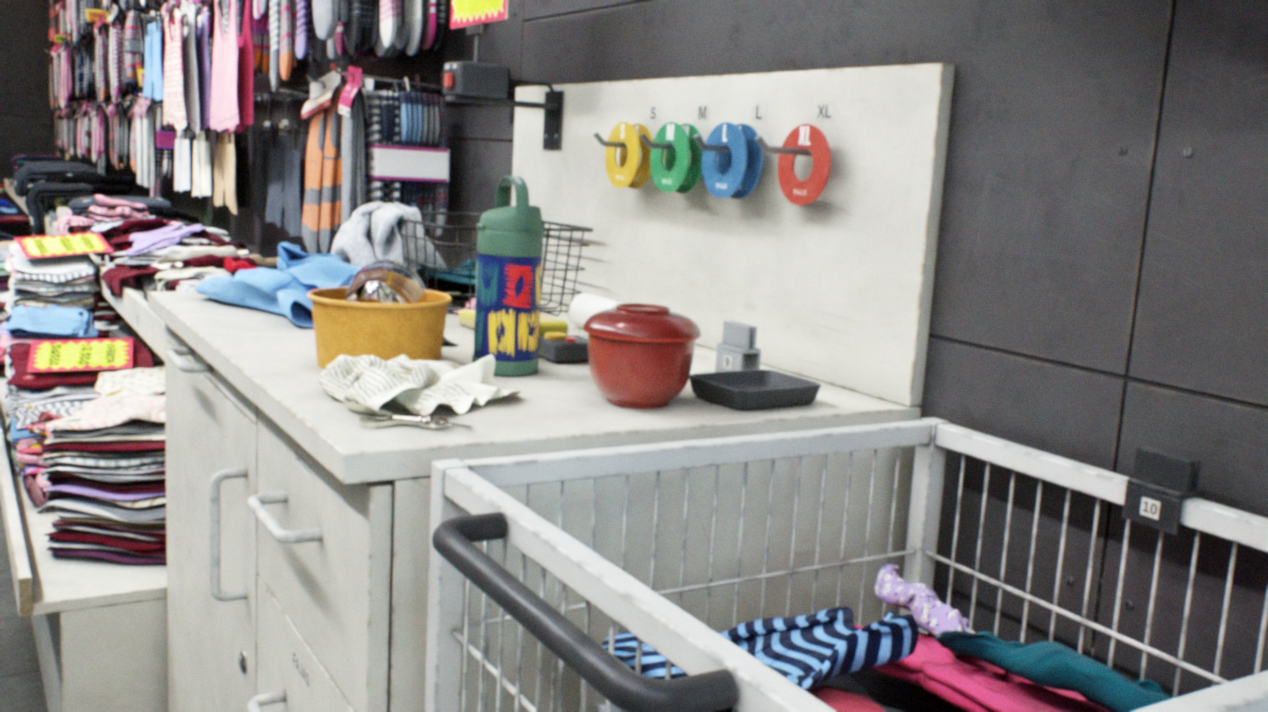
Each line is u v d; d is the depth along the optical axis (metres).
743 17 1.426
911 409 1.180
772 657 0.819
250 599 1.283
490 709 0.987
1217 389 0.910
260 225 3.629
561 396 1.137
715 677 0.540
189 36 3.356
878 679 0.916
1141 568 0.973
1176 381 0.940
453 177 2.248
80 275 3.016
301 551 1.086
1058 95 1.030
